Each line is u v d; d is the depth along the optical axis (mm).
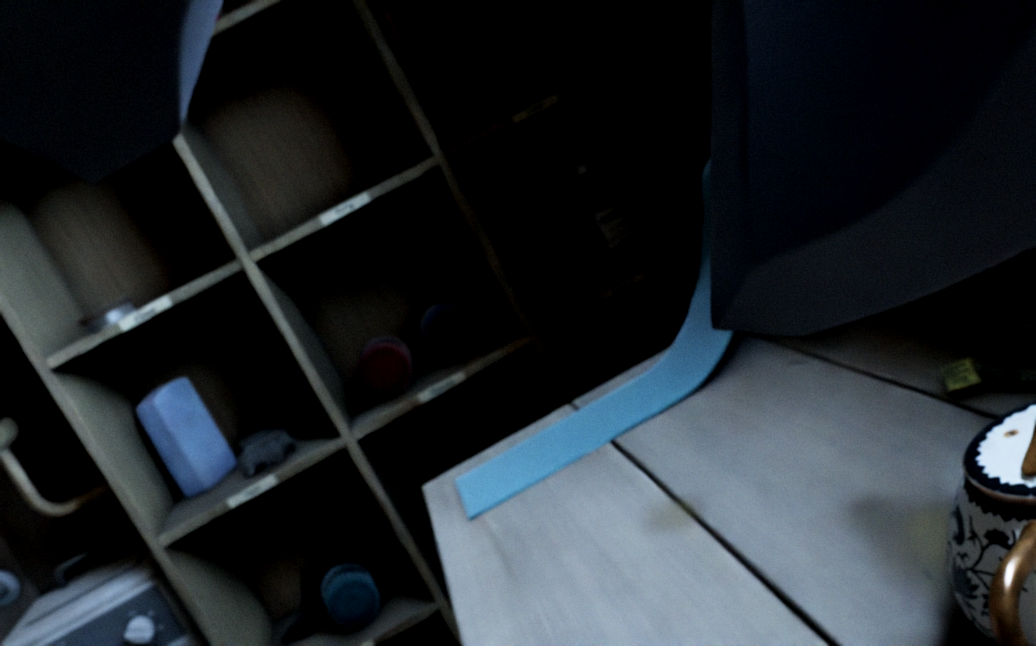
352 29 1774
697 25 1328
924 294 103
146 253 1811
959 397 525
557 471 712
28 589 1859
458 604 588
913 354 603
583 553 570
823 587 428
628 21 1563
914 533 431
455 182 1576
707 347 752
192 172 1502
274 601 1935
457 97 1733
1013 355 540
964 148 73
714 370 749
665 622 462
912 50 82
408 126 1715
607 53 1654
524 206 1926
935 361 579
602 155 1941
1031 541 299
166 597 1636
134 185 1793
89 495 1681
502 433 1975
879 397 571
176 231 1816
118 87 82
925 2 81
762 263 99
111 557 1879
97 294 1805
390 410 1604
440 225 1901
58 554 1860
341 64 1831
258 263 1587
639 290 1989
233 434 1881
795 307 111
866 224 86
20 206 1763
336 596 1686
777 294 107
